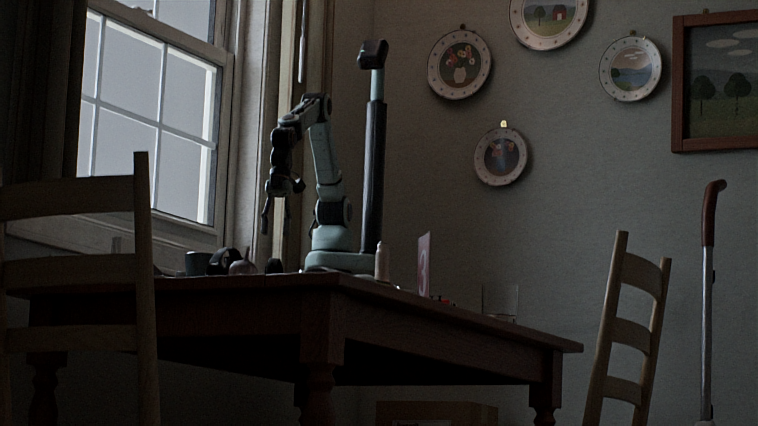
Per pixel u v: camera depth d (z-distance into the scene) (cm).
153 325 295.1
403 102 500.5
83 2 361.2
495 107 485.4
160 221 421.7
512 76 484.5
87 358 382.0
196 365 393.9
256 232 445.6
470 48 491.4
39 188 307.5
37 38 358.5
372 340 329.8
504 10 489.5
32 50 358.5
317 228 411.0
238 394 435.7
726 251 444.5
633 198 460.1
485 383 413.7
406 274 489.9
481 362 372.8
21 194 310.5
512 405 466.7
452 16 497.5
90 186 301.3
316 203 413.1
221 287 320.0
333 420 311.5
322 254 405.3
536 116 478.6
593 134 469.1
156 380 294.7
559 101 475.9
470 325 362.7
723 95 451.7
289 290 319.0
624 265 358.4
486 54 487.6
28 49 352.3
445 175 489.4
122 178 299.0
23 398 361.7
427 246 355.5
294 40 448.7
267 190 368.6
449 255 484.3
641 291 454.2
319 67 449.5
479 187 483.4
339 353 314.5
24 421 361.6
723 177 448.5
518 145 478.2
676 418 443.1
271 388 449.7
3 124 360.6
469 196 484.5
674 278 450.3
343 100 491.6
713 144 448.8
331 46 455.1
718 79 453.2
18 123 349.7
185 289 324.0
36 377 343.8
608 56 469.0
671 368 446.3
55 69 353.7
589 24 475.5
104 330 299.8
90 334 300.9
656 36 465.0
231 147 450.0
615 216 461.7
